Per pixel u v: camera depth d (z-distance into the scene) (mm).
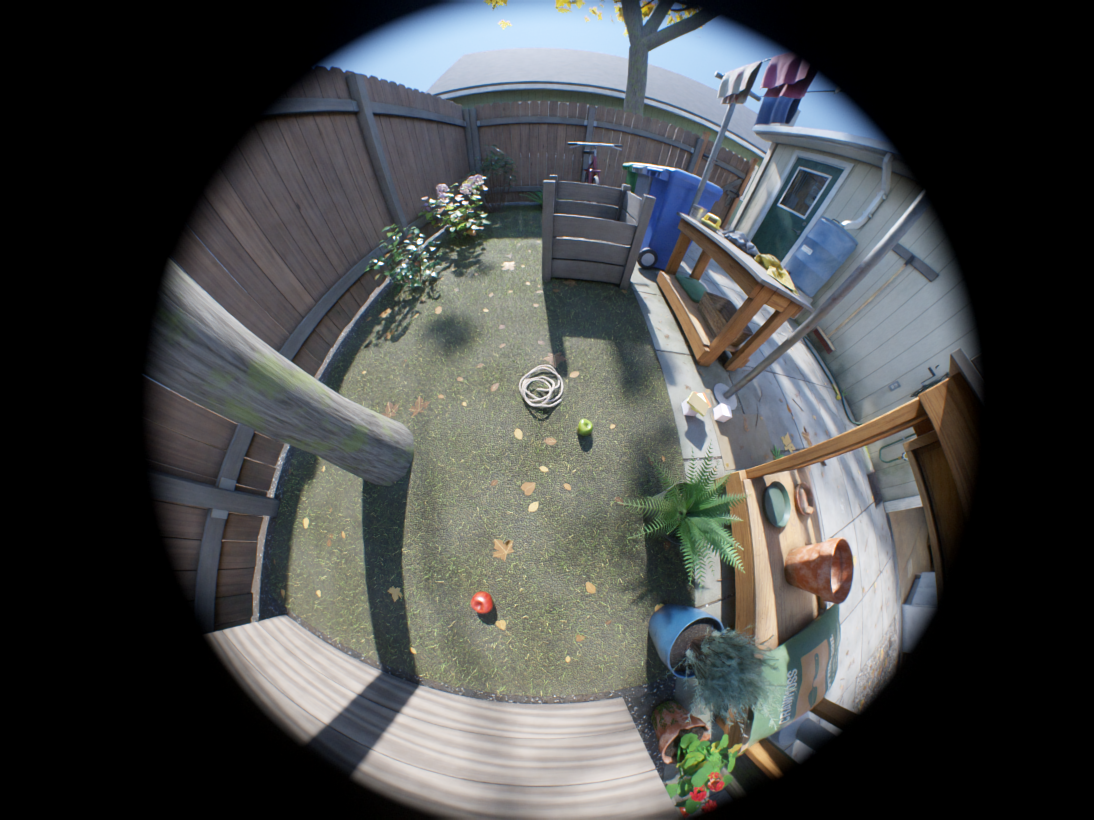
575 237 1032
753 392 1014
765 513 494
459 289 1236
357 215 772
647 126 1419
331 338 896
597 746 172
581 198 1156
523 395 854
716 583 554
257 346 161
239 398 133
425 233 1630
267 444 493
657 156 1814
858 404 1036
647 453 796
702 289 1210
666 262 1515
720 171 1742
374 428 535
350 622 361
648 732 252
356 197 689
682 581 567
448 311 1118
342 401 426
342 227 703
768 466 491
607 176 2243
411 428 767
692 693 327
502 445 772
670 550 624
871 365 861
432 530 602
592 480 736
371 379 863
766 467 498
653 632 435
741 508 547
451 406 829
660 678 380
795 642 227
